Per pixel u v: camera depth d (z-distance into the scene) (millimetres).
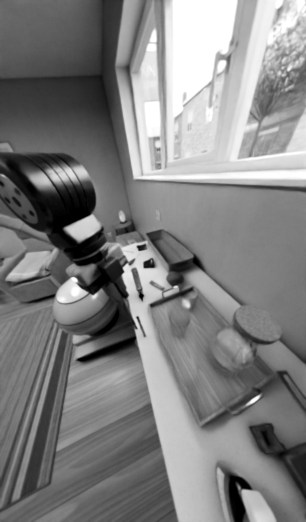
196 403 318
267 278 394
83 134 1815
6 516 644
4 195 129
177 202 769
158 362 400
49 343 1321
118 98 1236
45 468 736
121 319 1210
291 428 274
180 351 411
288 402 302
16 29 989
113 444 772
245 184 358
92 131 1826
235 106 441
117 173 2209
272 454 254
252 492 160
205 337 433
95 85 1604
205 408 310
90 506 635
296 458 232
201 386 341
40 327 1488
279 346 390
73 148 1865
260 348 392
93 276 191
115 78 1148
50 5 891
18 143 1679
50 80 1484
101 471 706
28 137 1676
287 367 350
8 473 740
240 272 483
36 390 1027
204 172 657
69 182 137
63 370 1112
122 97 1180
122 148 1699
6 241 2276
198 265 756
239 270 485
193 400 323
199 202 584
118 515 609
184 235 808
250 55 378
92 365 1115
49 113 1618
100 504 635
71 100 1613
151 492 641
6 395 1029
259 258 399
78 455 758
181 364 384
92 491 665
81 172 150
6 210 161
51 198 122
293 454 236
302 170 318
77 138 1820
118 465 714
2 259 2010
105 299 925
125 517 603
